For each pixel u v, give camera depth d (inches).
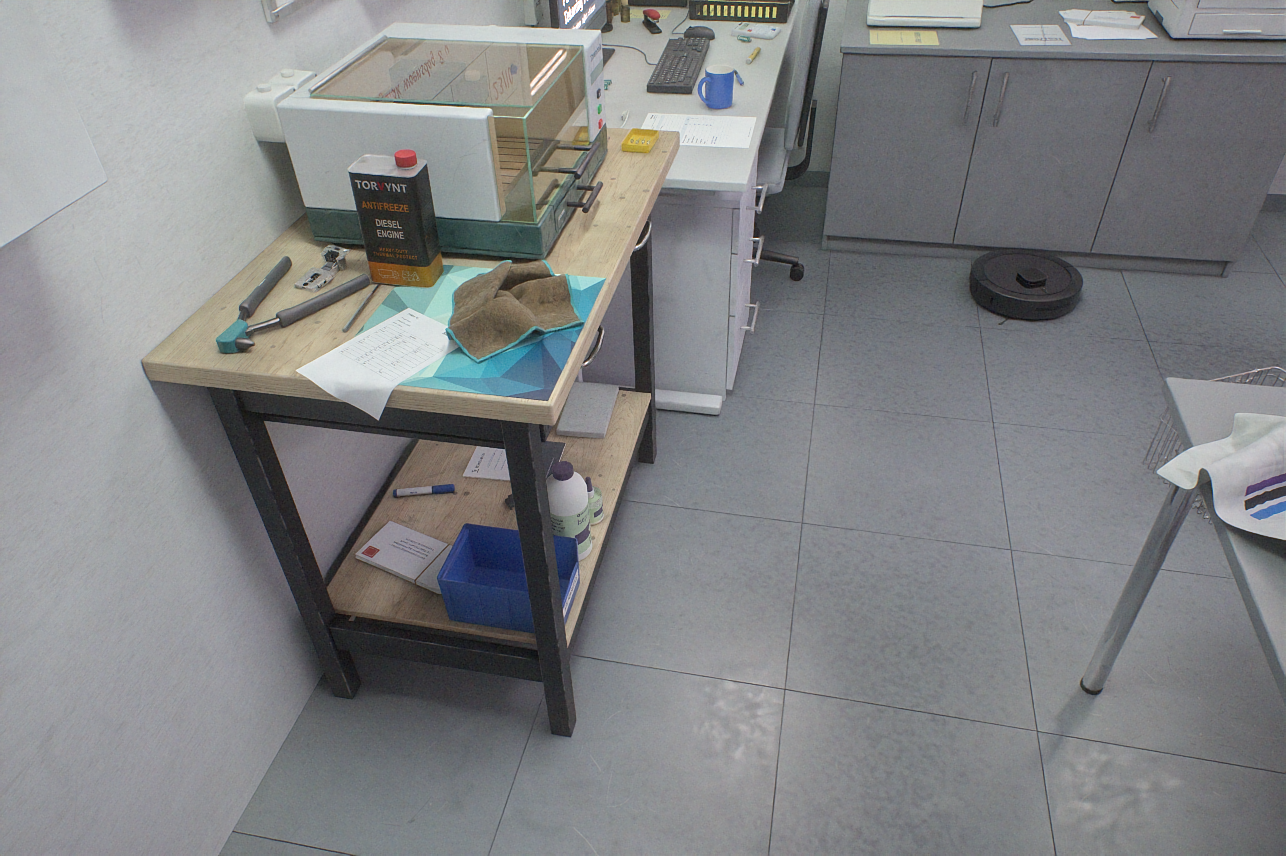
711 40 117.78
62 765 50.83
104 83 48.43
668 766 70.42
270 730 70.96
